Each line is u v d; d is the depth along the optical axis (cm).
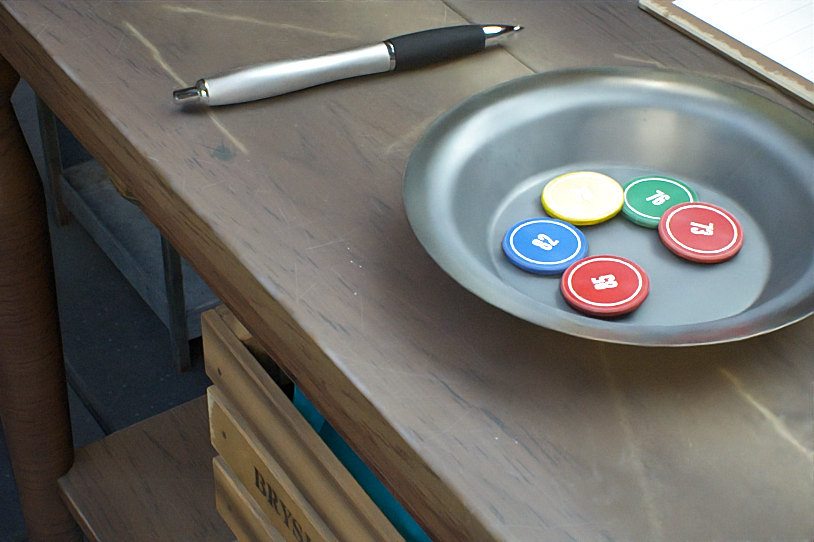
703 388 50.2
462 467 47.5
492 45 65.2
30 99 178.5
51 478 122.9
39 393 117.2
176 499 121.9
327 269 54.3
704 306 52.9
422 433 48.5
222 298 76.2
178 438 126.7
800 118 57.1
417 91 62.6
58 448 121.6
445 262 50.9
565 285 52.9
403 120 61.1
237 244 55.2
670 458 47.9
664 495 46.8
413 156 55.1
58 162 177.1
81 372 164.5
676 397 49.9
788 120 57.2
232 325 106.6
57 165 177.2
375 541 94.5
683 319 52.4
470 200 55.4
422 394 49.8
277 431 102.5
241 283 55.4
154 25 65.9
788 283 51.7
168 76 63.1
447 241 52.1
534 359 51.1
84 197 180.6
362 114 61.3
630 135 58.7
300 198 57.3
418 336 51.8
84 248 179.6
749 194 56.8
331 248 55.2
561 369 50.8
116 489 122.6
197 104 61.7
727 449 48.3
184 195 57.4
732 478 47.4
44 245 110.6
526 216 56.4
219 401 110.8
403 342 51.6
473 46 63.8
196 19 66.3
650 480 47.2
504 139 57.3
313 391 53.3
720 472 47.5
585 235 55.6
